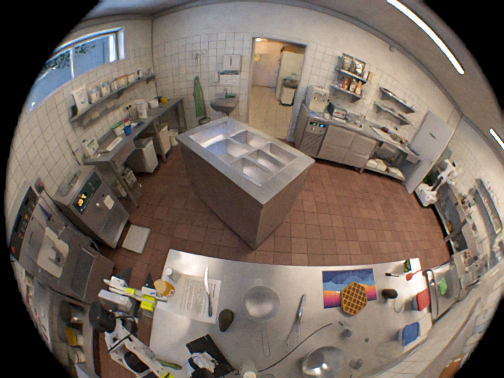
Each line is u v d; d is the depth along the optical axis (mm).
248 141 1593
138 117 1793
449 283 614
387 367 318
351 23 1074
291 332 544
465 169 1555
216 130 1601
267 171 1140
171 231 1697
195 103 2419
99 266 940
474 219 1237
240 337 522
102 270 974
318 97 2035
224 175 1083
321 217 2070
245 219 1306
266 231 1524
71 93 478
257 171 1210
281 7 1090
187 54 1748
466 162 1481
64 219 825
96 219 1007
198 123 2696
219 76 2166
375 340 486
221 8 1087
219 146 1374
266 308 614
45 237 297
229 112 2753
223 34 1523
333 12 993
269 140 1425
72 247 614
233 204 1302
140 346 169
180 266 686
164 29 1206
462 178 1706
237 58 1835
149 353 170
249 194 996
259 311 603
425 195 2414
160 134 2101
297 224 1963
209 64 1966
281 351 492
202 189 1663
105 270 1021
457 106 1142
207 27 1376
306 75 2079
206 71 2069
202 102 2486
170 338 457
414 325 439
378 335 503
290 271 741
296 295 667
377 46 1263
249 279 698
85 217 849
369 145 2296
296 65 4071
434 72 905
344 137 2275
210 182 1388
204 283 656
